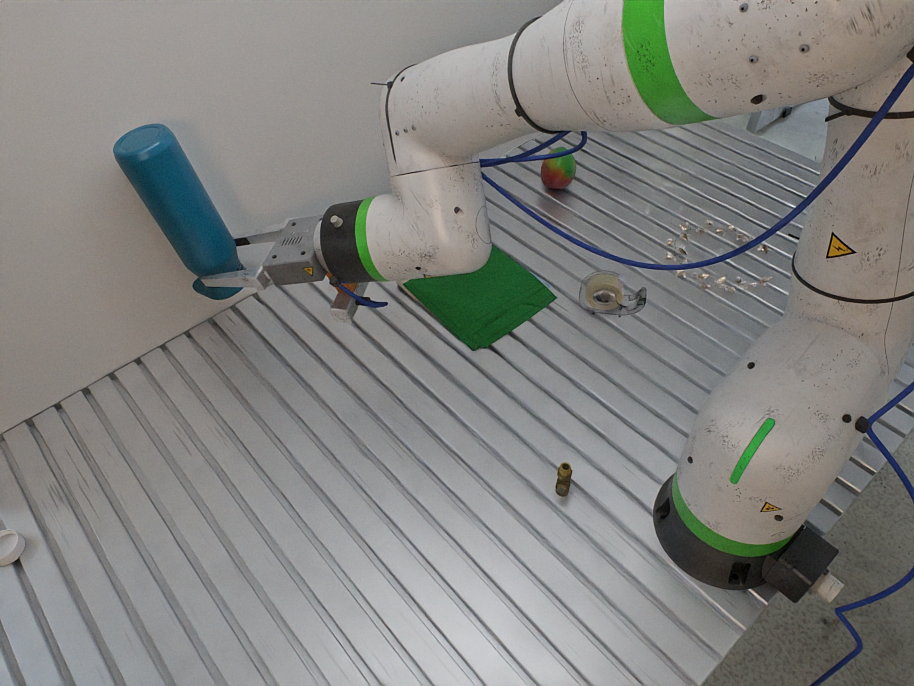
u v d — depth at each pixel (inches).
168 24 31.16
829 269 25.61
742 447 23.73
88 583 31.10
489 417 36.27
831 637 58.00
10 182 30.38
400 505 33.03
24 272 33.00
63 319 35.73
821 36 14.51
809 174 49.34
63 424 37.24
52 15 27.96
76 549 32.25
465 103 24.60
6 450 36.82
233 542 32.13
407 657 28.77
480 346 39.60
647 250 44.61
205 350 40.48
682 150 52.10
